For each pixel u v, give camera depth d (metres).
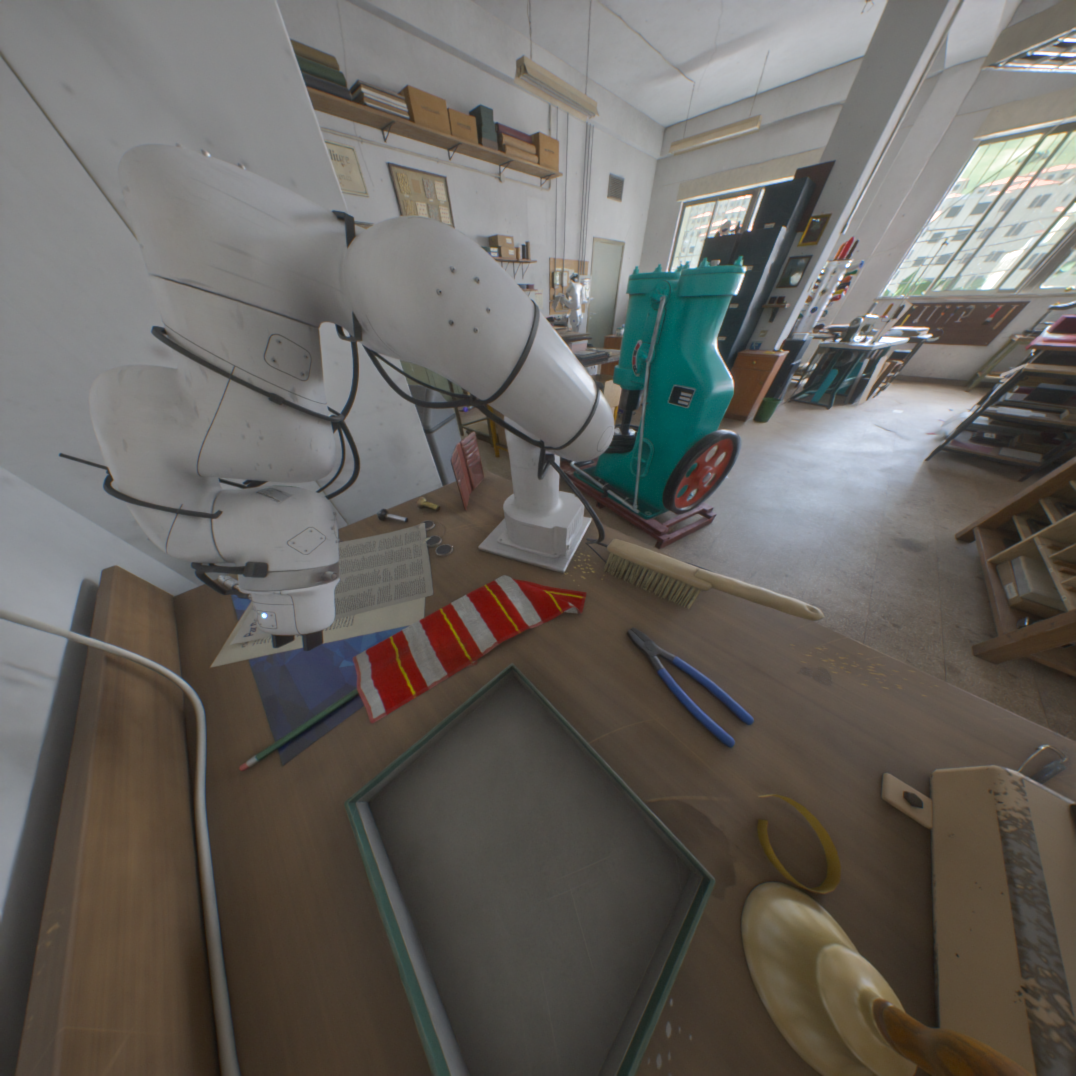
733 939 0.207
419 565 0.509
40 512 0.410
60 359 0.398
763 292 2.776
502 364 0.191
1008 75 3.212
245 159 0.418
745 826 0.251
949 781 0.253
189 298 0.157
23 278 0.355
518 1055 0.175
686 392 1.317
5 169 0.321
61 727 0.259
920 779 0.272
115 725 0.260
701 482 1.534
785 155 4.419
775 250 2.479
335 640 0.398
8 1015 0.154
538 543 0.493
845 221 2.587
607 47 3.379
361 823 0.238
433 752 0.295
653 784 0.274
